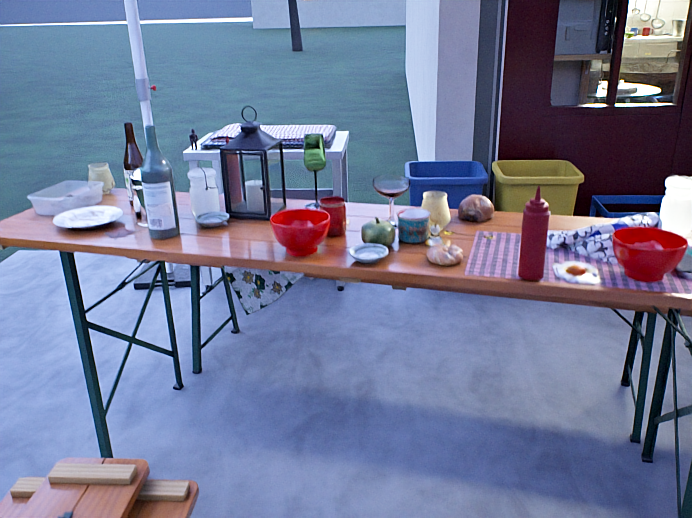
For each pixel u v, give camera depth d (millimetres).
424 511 1822
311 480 1949
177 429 2198
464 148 3431
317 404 2312
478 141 3411
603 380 2412
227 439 2141
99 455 2084
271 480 1954
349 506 1846
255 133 1803
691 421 2174
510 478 1937
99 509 1536
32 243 1753
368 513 1820
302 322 2901
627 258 1368
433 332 2785
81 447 2124
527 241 1383
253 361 2598
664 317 1591
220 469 2005
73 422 2252
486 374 2467
